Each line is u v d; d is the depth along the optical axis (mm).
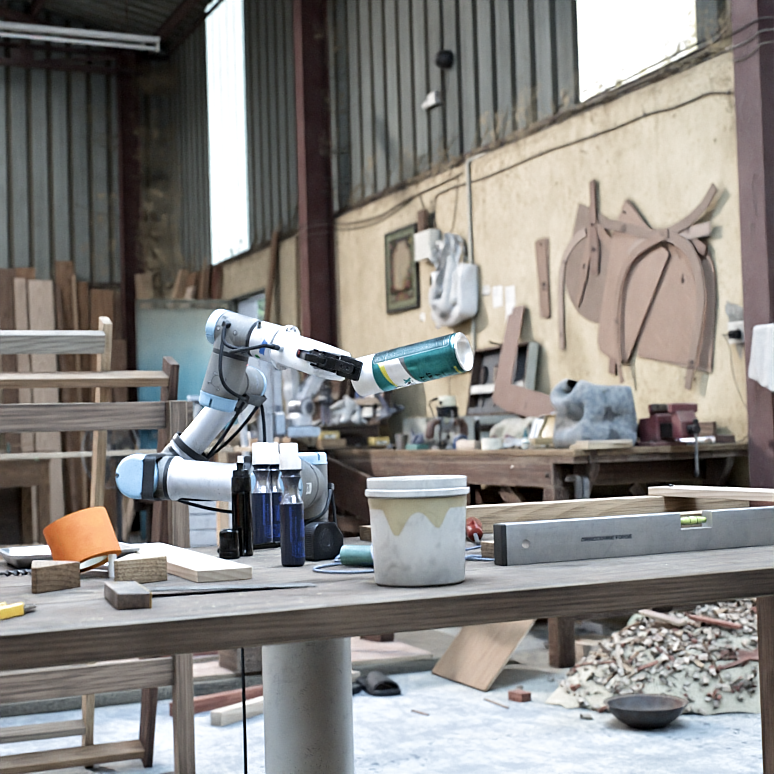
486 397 7353
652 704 4206
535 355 6920
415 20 8491
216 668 4983
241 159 11749
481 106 7704
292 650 2250
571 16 6816
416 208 8281
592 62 6644
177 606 1360
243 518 1908
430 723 4231
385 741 4002
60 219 13519
